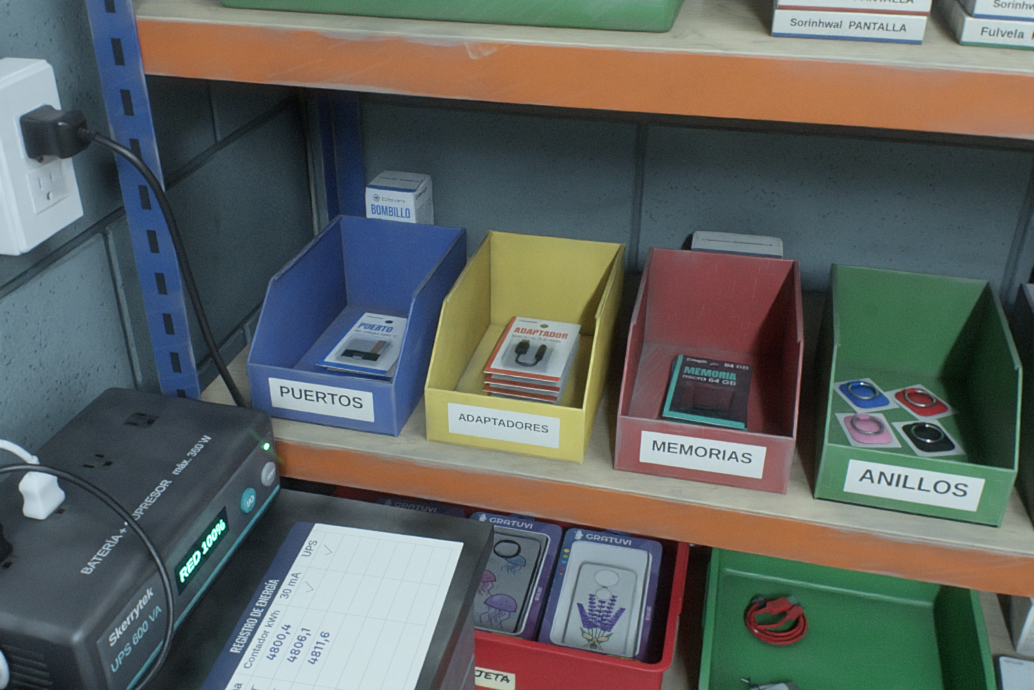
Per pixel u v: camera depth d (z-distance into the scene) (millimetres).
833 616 1198
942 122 635
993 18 647
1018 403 782
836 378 978
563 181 1165
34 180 700
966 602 1103
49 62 764
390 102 1176
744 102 659
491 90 697
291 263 958
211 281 1039
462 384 969
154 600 670
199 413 802
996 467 771
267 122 1119
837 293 901
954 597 1152
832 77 639
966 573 789
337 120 1191
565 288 1033
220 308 1064
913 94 632
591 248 1004
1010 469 768
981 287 927
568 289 1033
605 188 1156
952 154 1046
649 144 1119
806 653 1148
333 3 736
